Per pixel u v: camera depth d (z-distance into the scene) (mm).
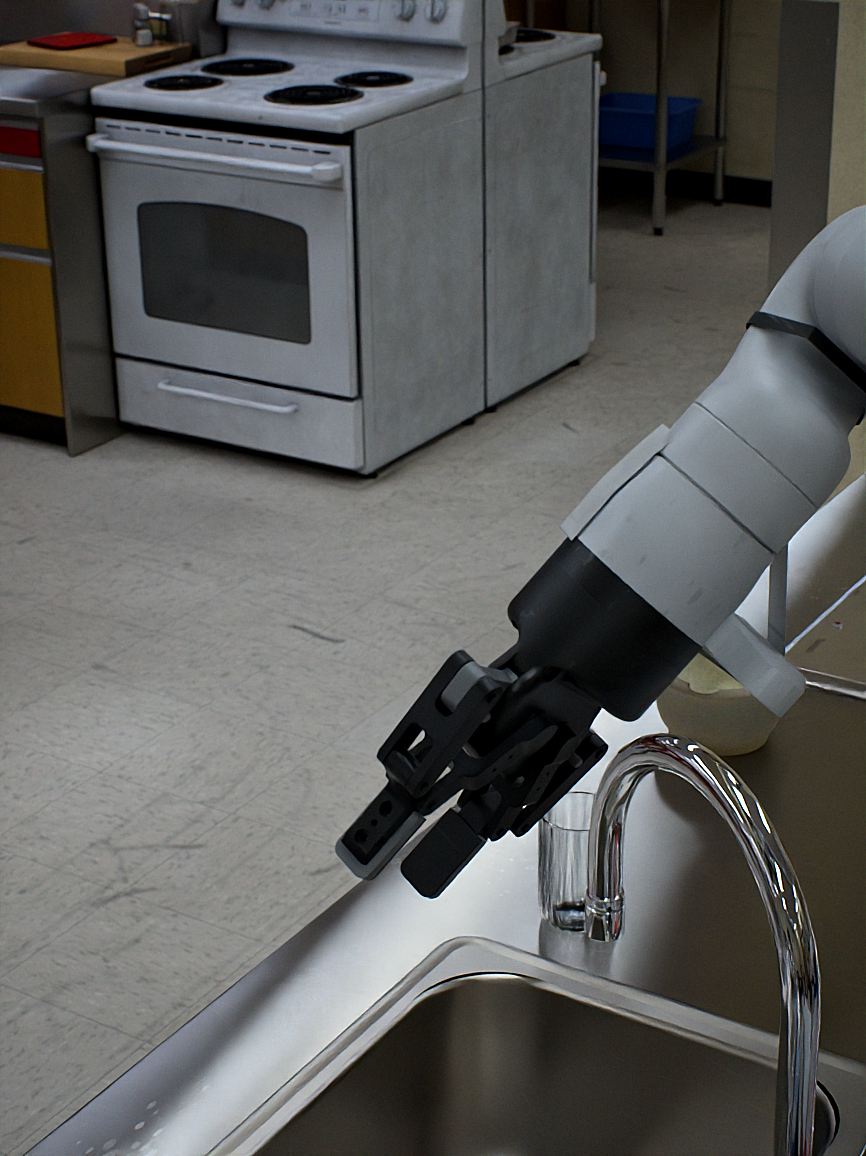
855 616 2293
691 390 5914
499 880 1839
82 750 4029
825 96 3344
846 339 881
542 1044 1709
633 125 7573
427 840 964
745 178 7829
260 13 5535
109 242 5412
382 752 884
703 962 1718
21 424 5642
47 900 3544
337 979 1706
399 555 4871
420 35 5292
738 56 7684
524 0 7432
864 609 2309
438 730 871
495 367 5723
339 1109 1595
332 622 4541
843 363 903
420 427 5456
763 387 882
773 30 7578
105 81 5345
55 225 5267
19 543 4979
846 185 3378
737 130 7785
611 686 889
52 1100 3052
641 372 6069
